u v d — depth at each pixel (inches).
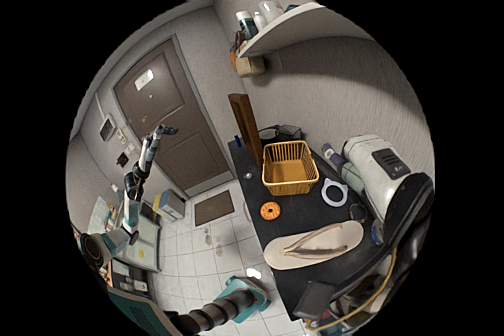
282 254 8.11
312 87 10.38
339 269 5.86
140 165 8.69
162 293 25.76
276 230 10.53
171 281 32.09
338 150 11.75
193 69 25.26
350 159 3.58
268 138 21.23
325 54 5.03
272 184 10.35
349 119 7.94
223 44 20.98
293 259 7.58
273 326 14.84
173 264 39.06
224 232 47.36
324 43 3.83
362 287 4.45
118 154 30.52
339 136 10.59
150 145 8.32
